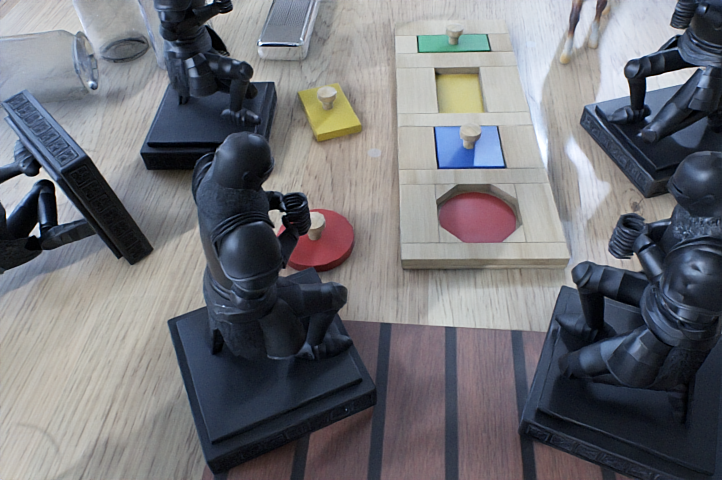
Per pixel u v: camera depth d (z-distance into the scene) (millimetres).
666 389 310
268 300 302
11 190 510
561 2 692
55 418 368
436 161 507
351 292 424
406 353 388
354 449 347
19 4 739
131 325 412
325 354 353
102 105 589
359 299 420
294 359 359
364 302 418
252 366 357
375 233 461
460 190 482
